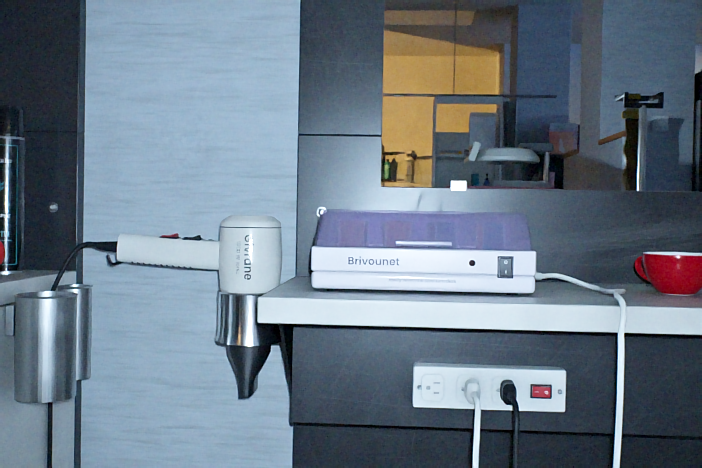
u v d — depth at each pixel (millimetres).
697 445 1202
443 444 1227
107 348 1289
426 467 1230
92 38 1281
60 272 1148
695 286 1009
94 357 1290
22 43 1260
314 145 1232
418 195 1223
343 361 1062
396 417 1059
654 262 1019
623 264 1204
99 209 1285
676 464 1204
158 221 1279
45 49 1258
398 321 897
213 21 1268
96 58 1281
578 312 883
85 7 1274
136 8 1276
